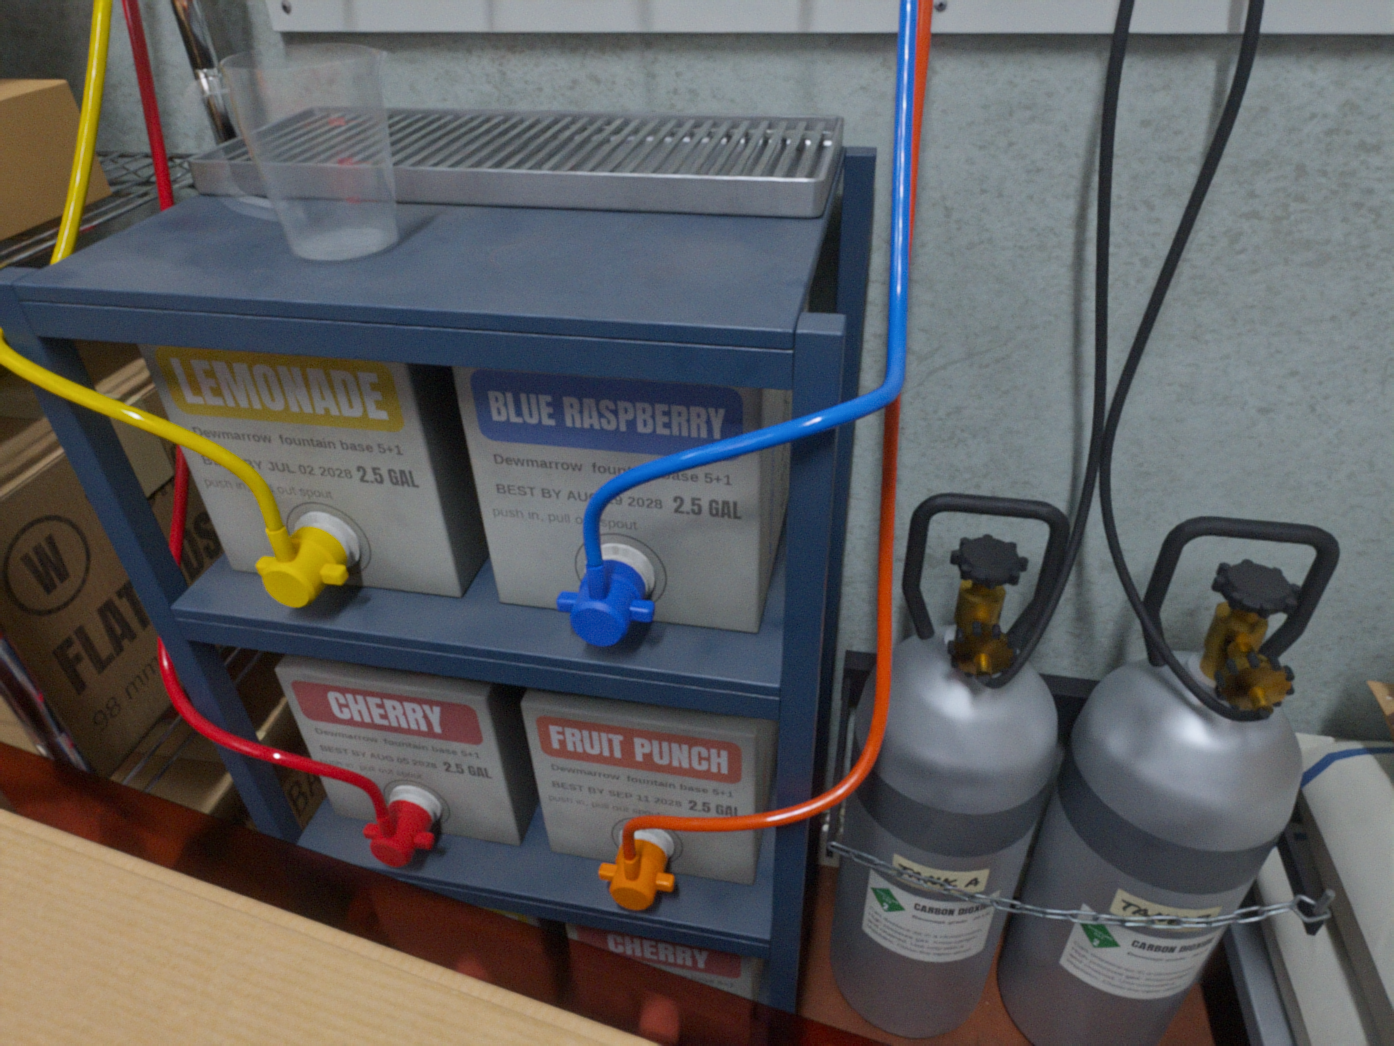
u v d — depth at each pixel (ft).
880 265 2.738
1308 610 2.676
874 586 3.459
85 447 2.045
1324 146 2.329
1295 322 2.593
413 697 2.591
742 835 2.659
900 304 1.758
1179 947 3.071
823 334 1.531
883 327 2.850
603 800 2.696
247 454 2.170
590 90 2.612
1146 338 2.481
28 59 2.903
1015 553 2.677
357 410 2.025
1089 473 2.689
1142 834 2.826
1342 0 2.108
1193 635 3.295
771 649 2.140
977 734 2.797
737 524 1.996
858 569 3.427
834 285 2.803
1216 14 2.171
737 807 2.586
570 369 1.670
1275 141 2.344
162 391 2.108
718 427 1.861
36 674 2.359
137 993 0.599
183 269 1.849
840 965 3.845
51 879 0.669
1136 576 3.197
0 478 2.289
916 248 2.687
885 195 2.617
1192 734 2.705
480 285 1.735
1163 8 2.185
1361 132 2.295
